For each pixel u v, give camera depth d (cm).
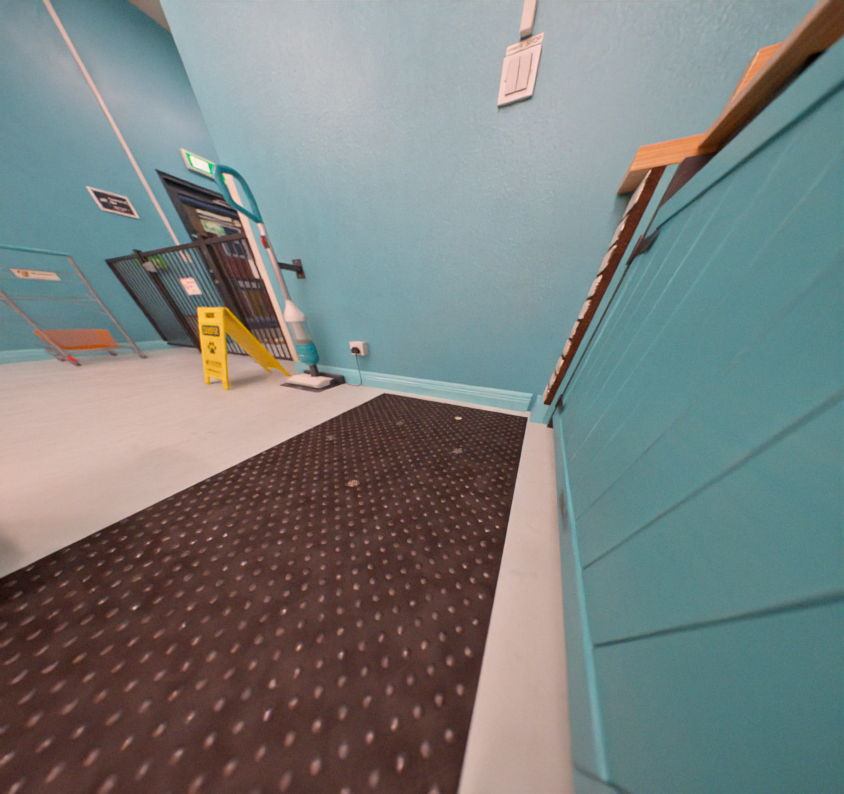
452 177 70.0
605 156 56.4
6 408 102.0
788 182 19.4
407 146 70.0
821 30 25.9
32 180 170.2
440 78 59.7
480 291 85.1
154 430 85.2
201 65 79.4
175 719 25.1
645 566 20.0
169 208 230.4
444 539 45.4
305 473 63.3
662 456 22.7
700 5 42.4
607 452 34.4
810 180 17.5
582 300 74.5
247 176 95.5
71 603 34.8
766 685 10.7
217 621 33.0
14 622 32.7
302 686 27.4
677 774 12.8
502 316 87.0
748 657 11.7
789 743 9.6
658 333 32.0
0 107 154.3
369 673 28.5
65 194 182.5
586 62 50.2
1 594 35.8
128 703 26.1
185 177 233.2
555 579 39.0
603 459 34.9
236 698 26.5
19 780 21.7
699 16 43.0
